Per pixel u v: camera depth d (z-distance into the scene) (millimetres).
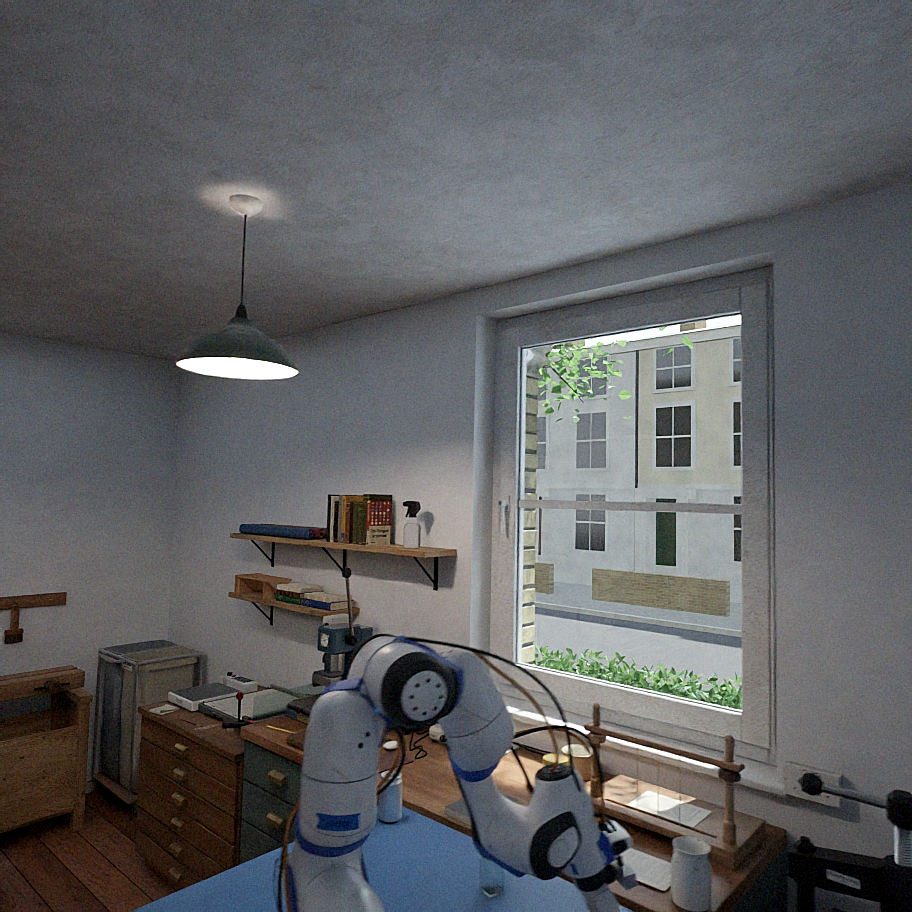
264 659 3790
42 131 1710
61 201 2121
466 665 1052
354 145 1744
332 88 1503
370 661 1017
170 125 1669
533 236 2318
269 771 2615
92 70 1457
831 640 1936
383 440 3246
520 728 2624
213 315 3437
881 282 1908
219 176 1931
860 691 1881
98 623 4230
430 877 1662
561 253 2471
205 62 1422
